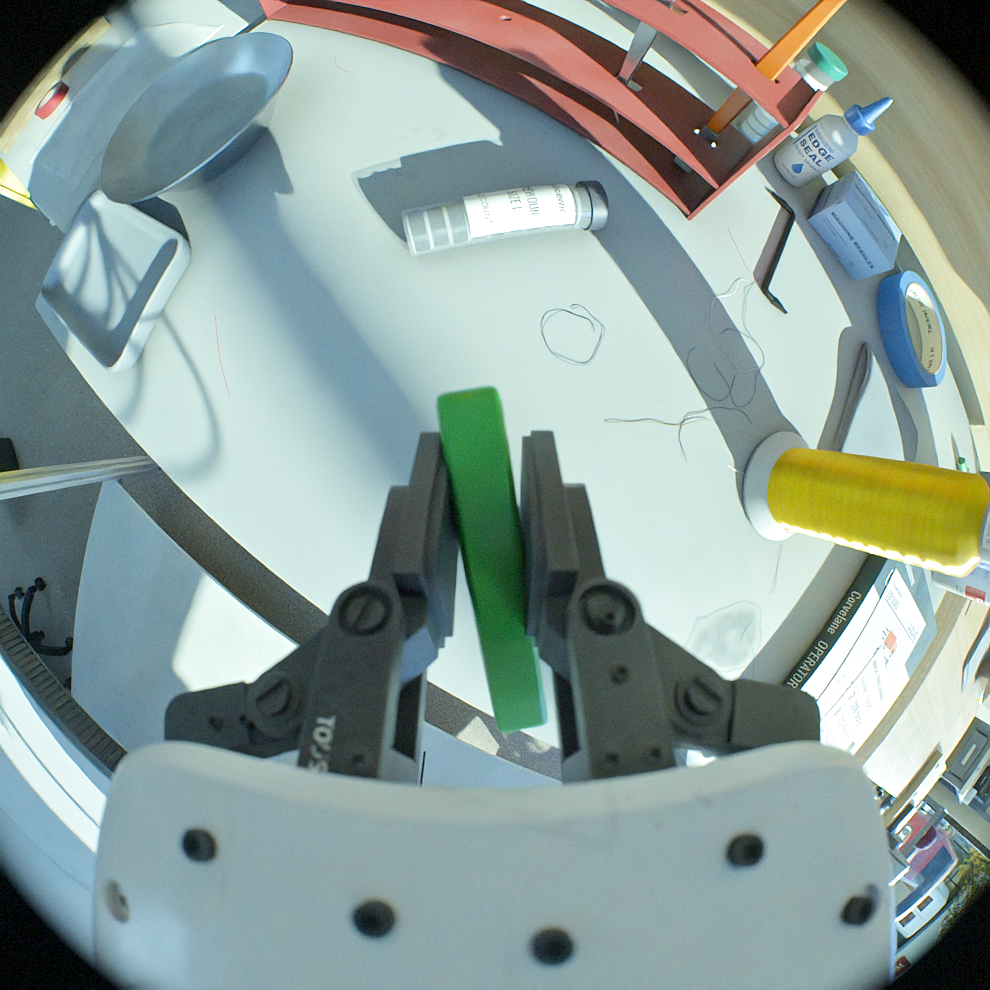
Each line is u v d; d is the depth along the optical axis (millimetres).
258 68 118
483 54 141
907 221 140
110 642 828
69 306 139
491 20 111
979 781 635
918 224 133
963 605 261
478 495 79
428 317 173
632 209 171
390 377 175
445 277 170
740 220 175
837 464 142
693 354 185
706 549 202
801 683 208
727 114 109
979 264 105
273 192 153
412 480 74
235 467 174
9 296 740
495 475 79
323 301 167
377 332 172
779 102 77
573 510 79
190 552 1043
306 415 174
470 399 77
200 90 117
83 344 135
